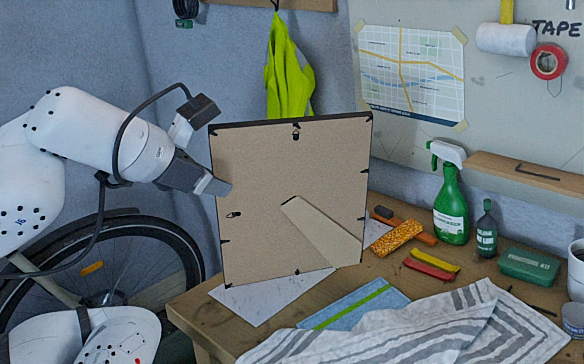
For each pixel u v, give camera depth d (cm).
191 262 183.5
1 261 166.3
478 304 87.0
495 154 100.5
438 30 101.8
